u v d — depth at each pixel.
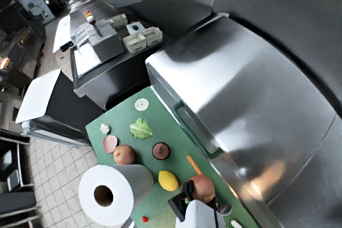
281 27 0.262
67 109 0.778
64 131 0.862
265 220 0.241
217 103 0.294
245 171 0.237
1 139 0.786
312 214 0.150
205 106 0.299
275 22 0.268
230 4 0.356
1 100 0.880
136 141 0.441
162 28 0.908
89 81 0.649
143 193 0.240
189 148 0.431
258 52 0.302
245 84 0.289
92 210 0.156
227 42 0.334
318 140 0.198
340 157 0.161
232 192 0.368
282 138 0.232
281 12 0.230
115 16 0.919
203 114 0.295
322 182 0.165
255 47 0.309
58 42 0.839
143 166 0.391
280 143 0.230
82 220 0.907
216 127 0.280
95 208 0.158
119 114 0.486
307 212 0.157
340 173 0.150
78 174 1.143
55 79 0.646
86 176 0.182
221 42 0.339
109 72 0.705
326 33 0.155
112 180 0.183
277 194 0.199
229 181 0.356
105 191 0.209
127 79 0.866
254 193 0.231
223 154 0.284
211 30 0.361
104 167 0.192
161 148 0.374
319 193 0.160
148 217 0.326
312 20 0.169
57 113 0.662
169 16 0.727
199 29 0.373
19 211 0.584
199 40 0.358
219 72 0.314
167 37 0.813
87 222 0.904
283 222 0.171
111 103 0.895
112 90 0.851
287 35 0.262
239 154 0.251
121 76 0.803
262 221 0.265
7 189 0.712
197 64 0.335
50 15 3.661
